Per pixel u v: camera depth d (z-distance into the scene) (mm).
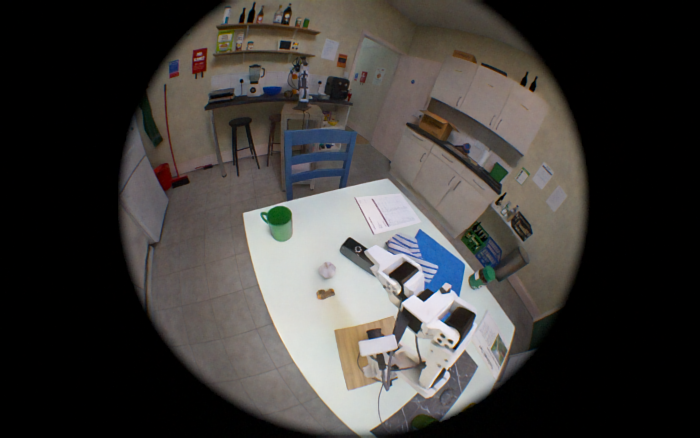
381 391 197
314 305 356
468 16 633
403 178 2330
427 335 101
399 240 578
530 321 841
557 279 671
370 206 703
